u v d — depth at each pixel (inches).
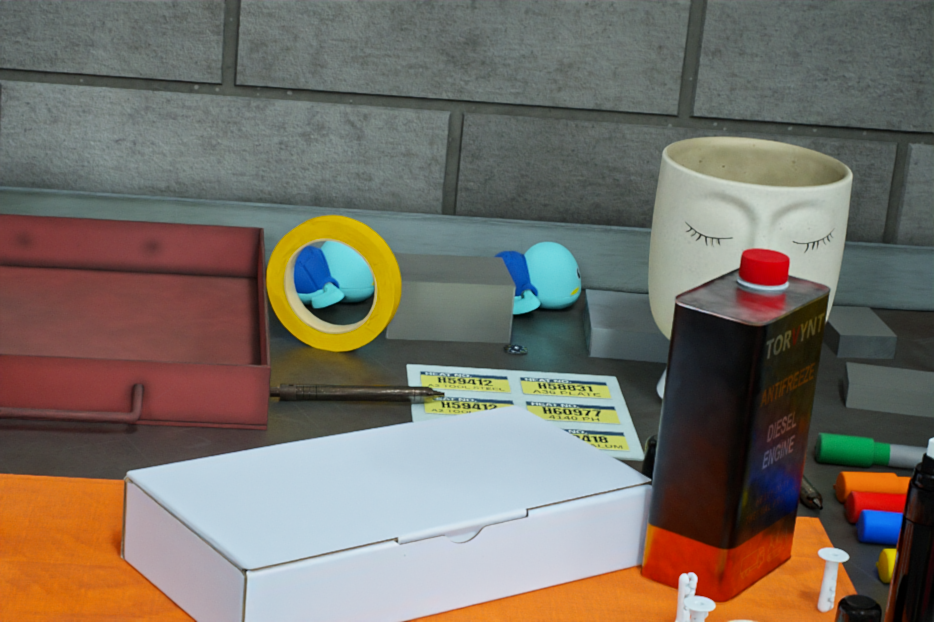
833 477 65.16
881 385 70.59
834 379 73.15
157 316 72.70
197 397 64.21
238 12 76.53
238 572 50.90
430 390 67.33
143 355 69.21
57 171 77.88
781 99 78.70
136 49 76.65
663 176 67.22
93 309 72.80
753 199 65.01
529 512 55.25
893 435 68.80
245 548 51.59
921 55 78.52
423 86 77.71
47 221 75.87
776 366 55.22
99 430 63.67
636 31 77.58
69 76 76.93
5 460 61.09
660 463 56.34
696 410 55.36
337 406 67.03
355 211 78.22
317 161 78.35
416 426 59.66
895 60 78.51
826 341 76.37
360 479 55.94
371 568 52.71
